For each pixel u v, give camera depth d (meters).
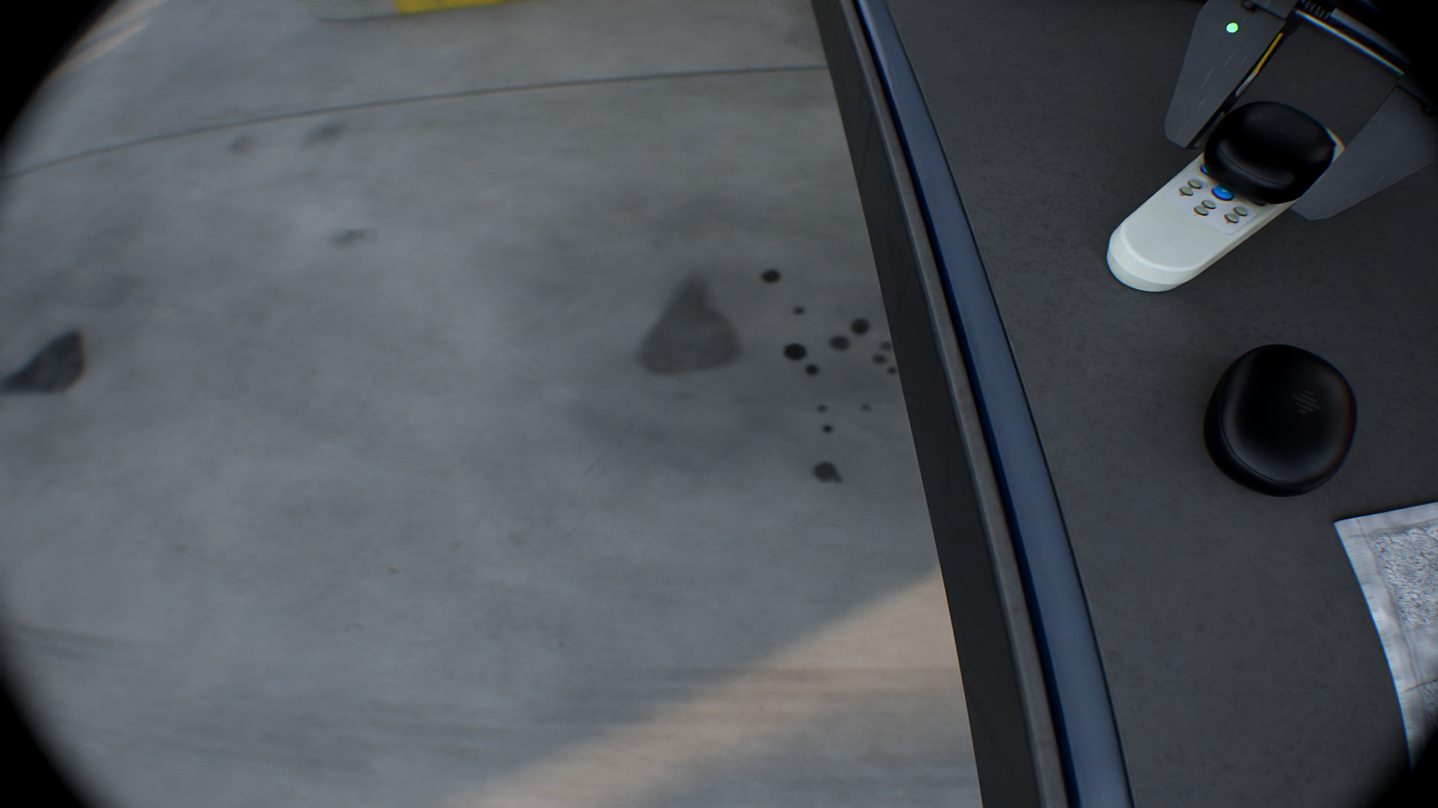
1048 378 0.269
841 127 1.599
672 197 1.500
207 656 1.028
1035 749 0.200
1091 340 0.277
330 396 1.273
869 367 1.256
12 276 1.516
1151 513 0.239
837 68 0.443
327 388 1.283
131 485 1.192
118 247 1.529
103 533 1.143
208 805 0.908
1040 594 0.231
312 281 1.425
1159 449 0.251
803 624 1.030
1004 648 0.222
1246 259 0.297
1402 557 0.219
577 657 1.018
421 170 1.589
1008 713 0.219
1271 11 0.236
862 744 0.940
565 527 1.123
